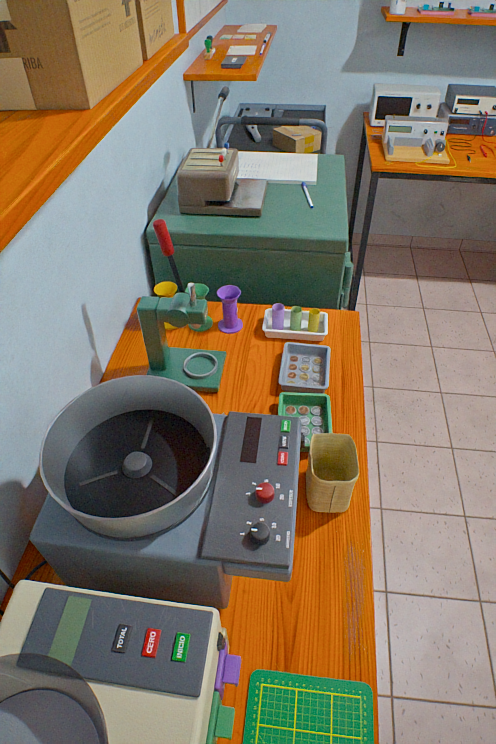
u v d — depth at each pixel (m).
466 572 1.556
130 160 1.184
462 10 2.022
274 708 0.650
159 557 0.621
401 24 2.135
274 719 0.641
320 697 0.658
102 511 0.648
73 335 0.962
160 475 0.686
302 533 0.835
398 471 1.834
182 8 1.433
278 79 2.377
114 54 0.565
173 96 1.493
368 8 2.109
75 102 0.519
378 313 2.496
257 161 1.547
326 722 0.636
